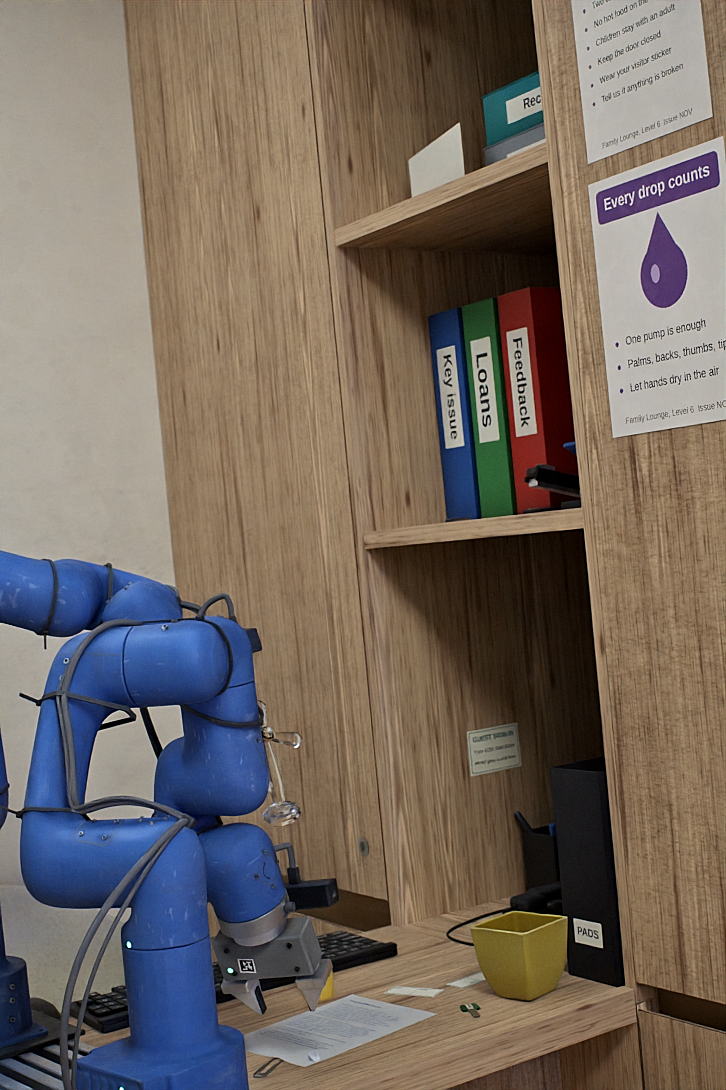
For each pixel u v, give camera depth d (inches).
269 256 92.37
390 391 88.14
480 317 85.93
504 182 74.56
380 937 84.27
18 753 99.13
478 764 90.20
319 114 86.70
